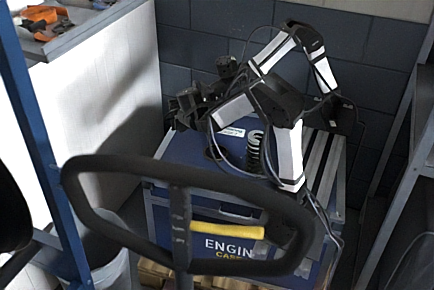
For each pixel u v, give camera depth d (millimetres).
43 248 905
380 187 1958
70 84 1480
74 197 618
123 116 1890
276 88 984
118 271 1489
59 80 1421
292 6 1627
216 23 1813
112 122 1815
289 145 996
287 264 573
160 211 1472
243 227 569
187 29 1898
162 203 1439
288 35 1279
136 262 1835
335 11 1570
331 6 1564
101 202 1903
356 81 1698
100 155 561
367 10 1518
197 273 648
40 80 1335
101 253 1759
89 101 1615
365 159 1901
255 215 1343
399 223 1522
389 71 1617
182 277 664
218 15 1786
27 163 1380
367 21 1542
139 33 1831
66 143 1546
